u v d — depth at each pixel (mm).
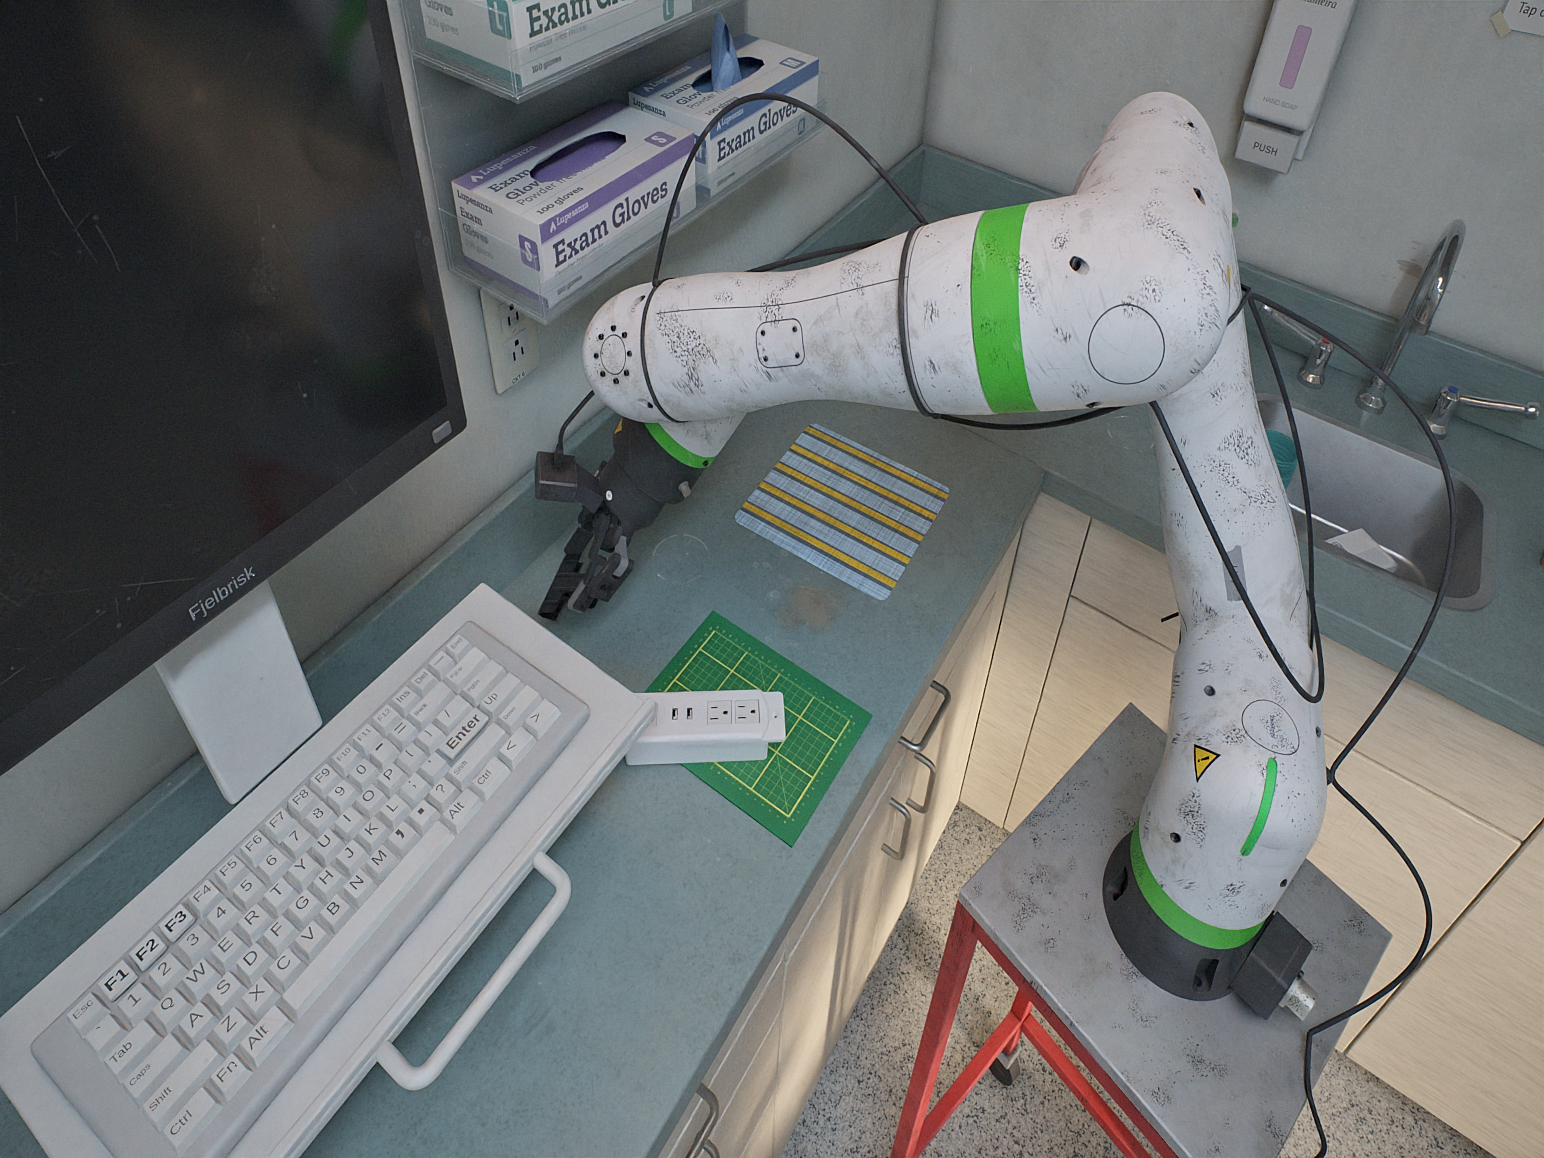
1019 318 605
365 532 953
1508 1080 1425
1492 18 1300
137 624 531
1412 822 1317
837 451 1372
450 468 1031
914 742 1287
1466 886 1314
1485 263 1435
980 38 1729
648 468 944
